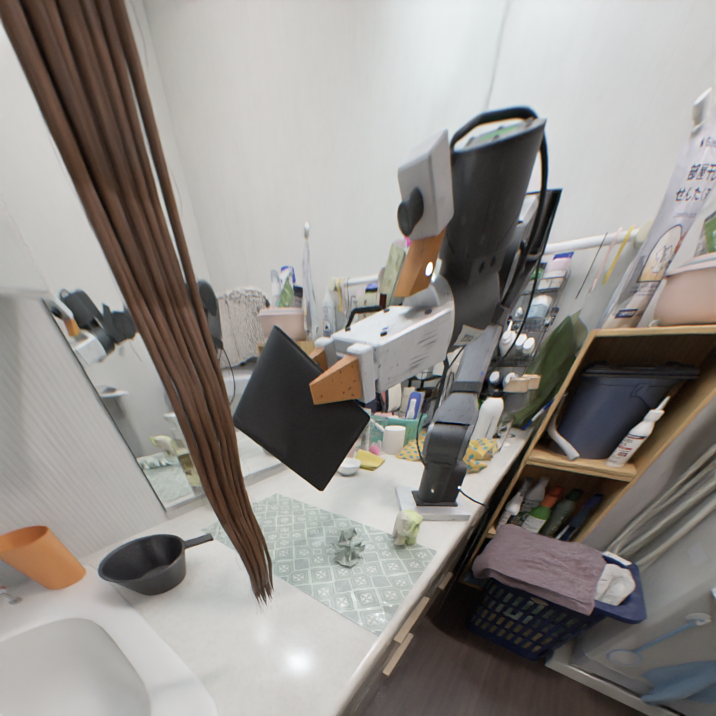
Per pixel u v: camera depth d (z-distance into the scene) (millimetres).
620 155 692
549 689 1019
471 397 440
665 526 893
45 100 62
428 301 209
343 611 358
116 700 410
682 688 801
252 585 203
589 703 976
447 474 502
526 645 1104
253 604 373
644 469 789
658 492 1013
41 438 368
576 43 647
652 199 701
